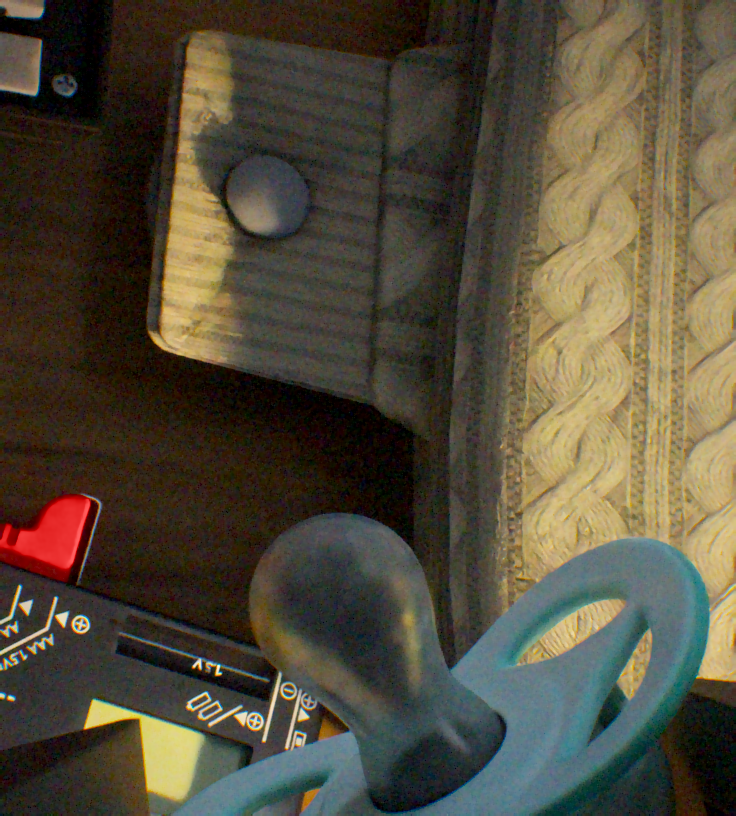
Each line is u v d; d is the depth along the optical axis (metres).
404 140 0.438
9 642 0.387
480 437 0.407
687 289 0.432
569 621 0.400
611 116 0.438
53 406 0.427
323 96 0.439
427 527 0.440
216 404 0.440
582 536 0.406
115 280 0.441
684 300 0.431
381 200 0.435
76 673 0.390
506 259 0.420
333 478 0.445
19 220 0.437
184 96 0.427
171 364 0.439
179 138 0.423
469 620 0.396
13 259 0.434
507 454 0.407
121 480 0.427
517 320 0.416
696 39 0.453
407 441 0.455
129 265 0.443
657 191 0.436
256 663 0.404
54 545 0.398
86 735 0.188
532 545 0.402
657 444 0.418
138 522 0.426
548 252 0.422
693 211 0.438
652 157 0.438
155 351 0.439
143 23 0.462
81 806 0.176
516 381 0.412
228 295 0.416
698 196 0.440
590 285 0.423
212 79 0.430
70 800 0.173
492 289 0.417
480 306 0.415
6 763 0.171
